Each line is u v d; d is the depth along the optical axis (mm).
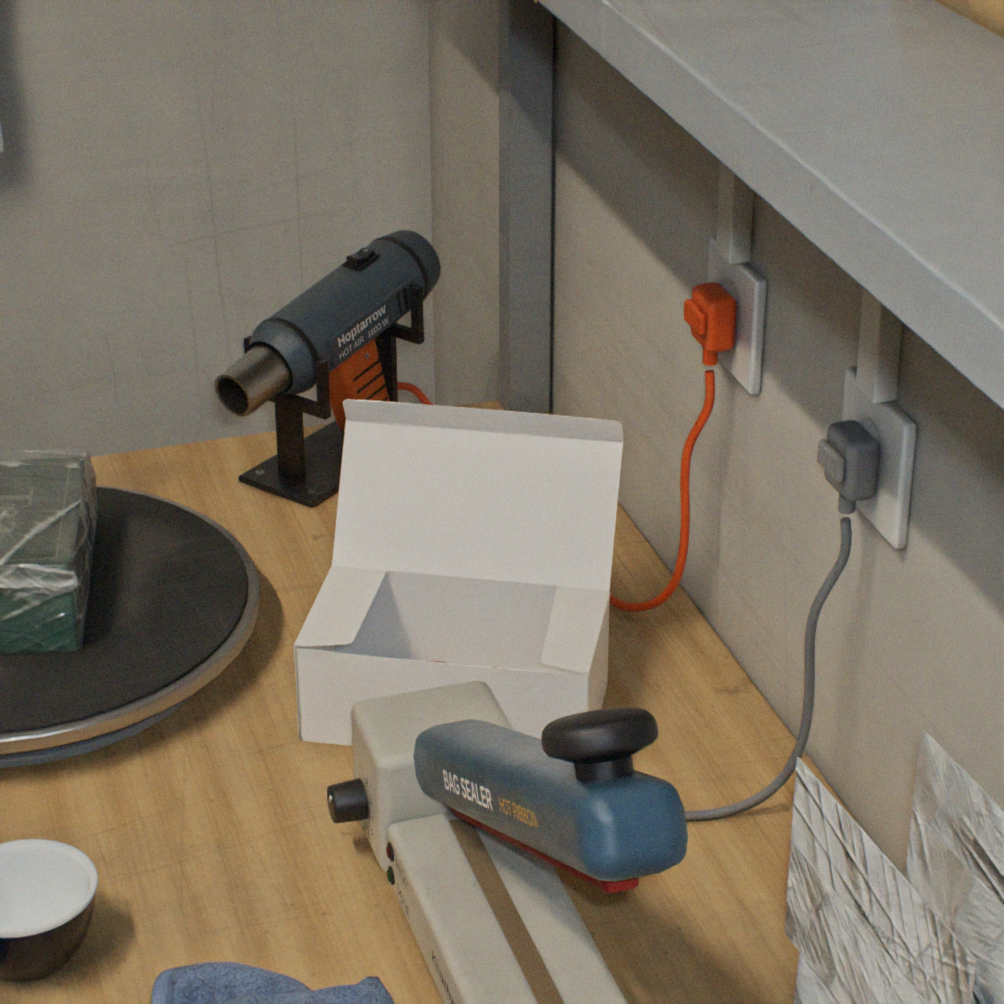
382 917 1414
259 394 1805
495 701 1455
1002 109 793
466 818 1354
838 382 1435
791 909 1170
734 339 1562
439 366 2391
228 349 2331
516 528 1619
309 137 2252
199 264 2279
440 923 1329
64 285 2246
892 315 1329
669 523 1777
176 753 1567
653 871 1069
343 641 1548
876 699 1451
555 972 1291
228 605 1649
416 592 1634
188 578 1682
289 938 1397
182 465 1935
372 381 1927
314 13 2195
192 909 1421
